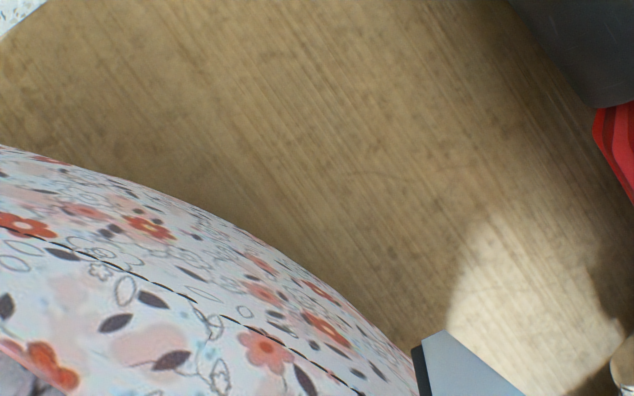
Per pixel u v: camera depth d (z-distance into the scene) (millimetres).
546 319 167
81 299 62
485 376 66
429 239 161
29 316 57
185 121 151
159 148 151
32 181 92
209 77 150
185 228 103
